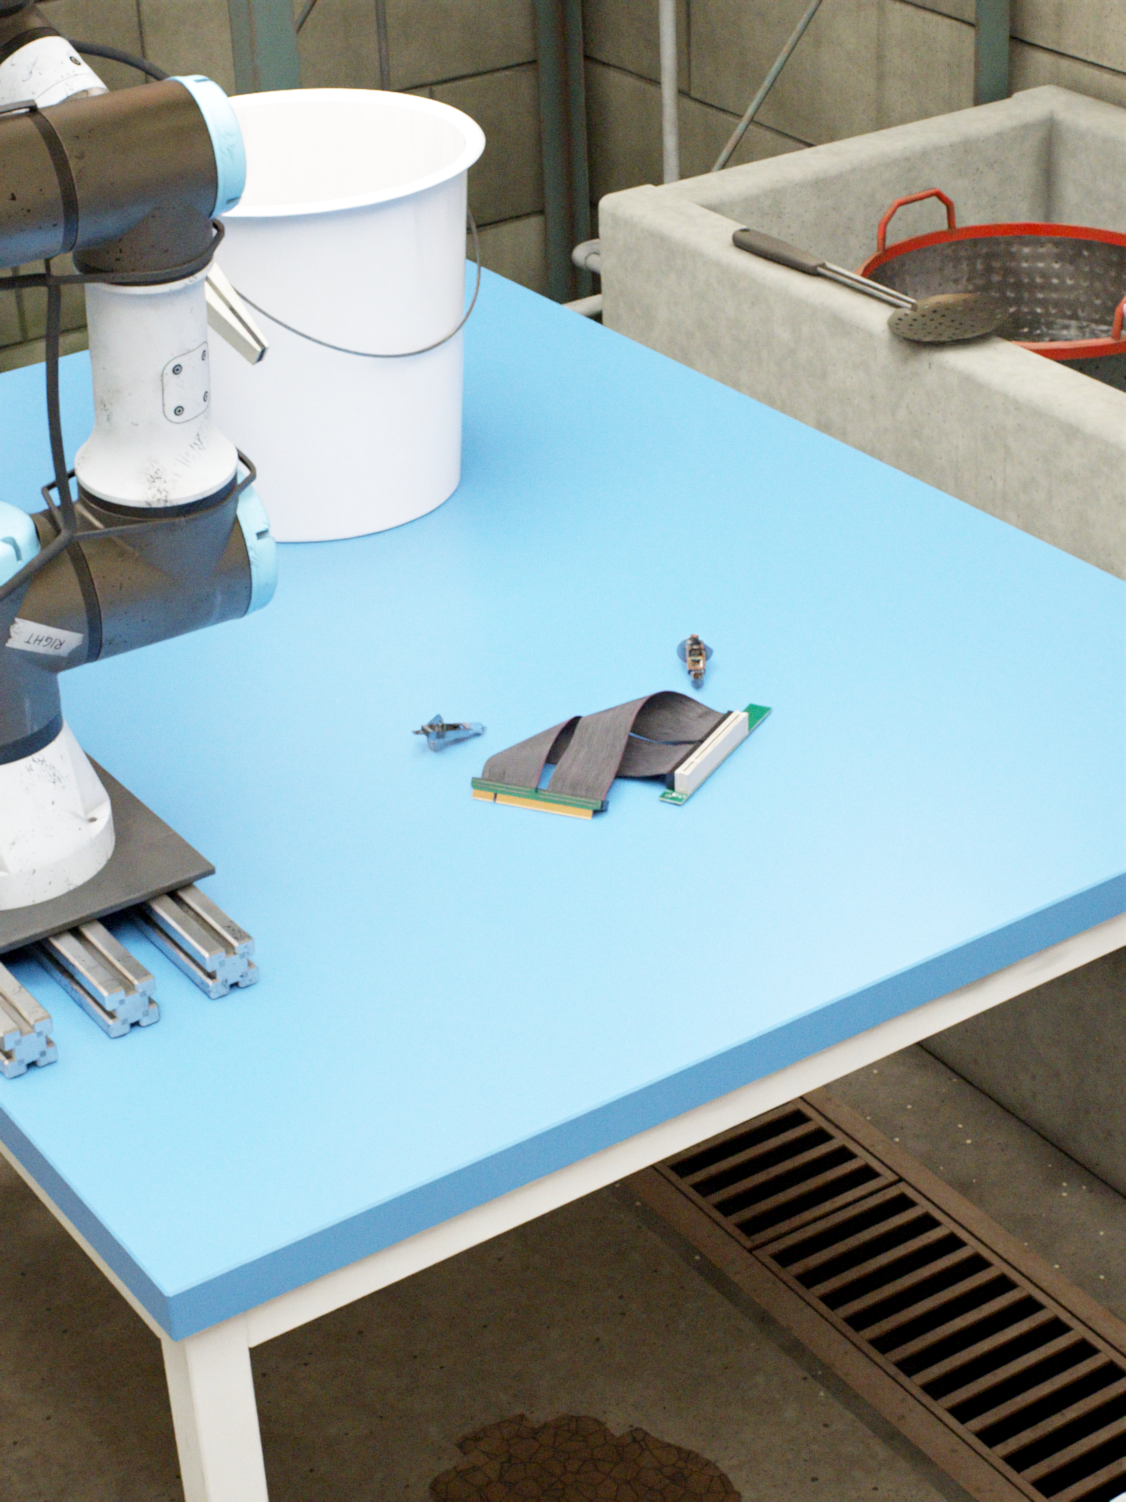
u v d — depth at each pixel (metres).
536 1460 2.360
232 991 1.586
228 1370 1.420
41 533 1.570
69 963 1.570
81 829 1.614
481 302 2.499
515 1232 2.620
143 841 1.660
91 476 1.573
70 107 1.455
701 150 3.744
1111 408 2.326
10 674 1.560
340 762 1.804
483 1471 2.352
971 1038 2.764
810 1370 2.447
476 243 2.135
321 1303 1.439
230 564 1.608
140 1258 1.389
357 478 2.064
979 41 3.065
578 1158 1.489
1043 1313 2.490
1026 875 1.655
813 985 1.567
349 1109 1.487
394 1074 1.512
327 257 1.964
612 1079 1.500
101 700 1.890
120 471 1.563
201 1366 1.409
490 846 1.708
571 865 1.686
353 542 2.084
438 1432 2.395
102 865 1.637
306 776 1.790
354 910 1.653
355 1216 1.414
